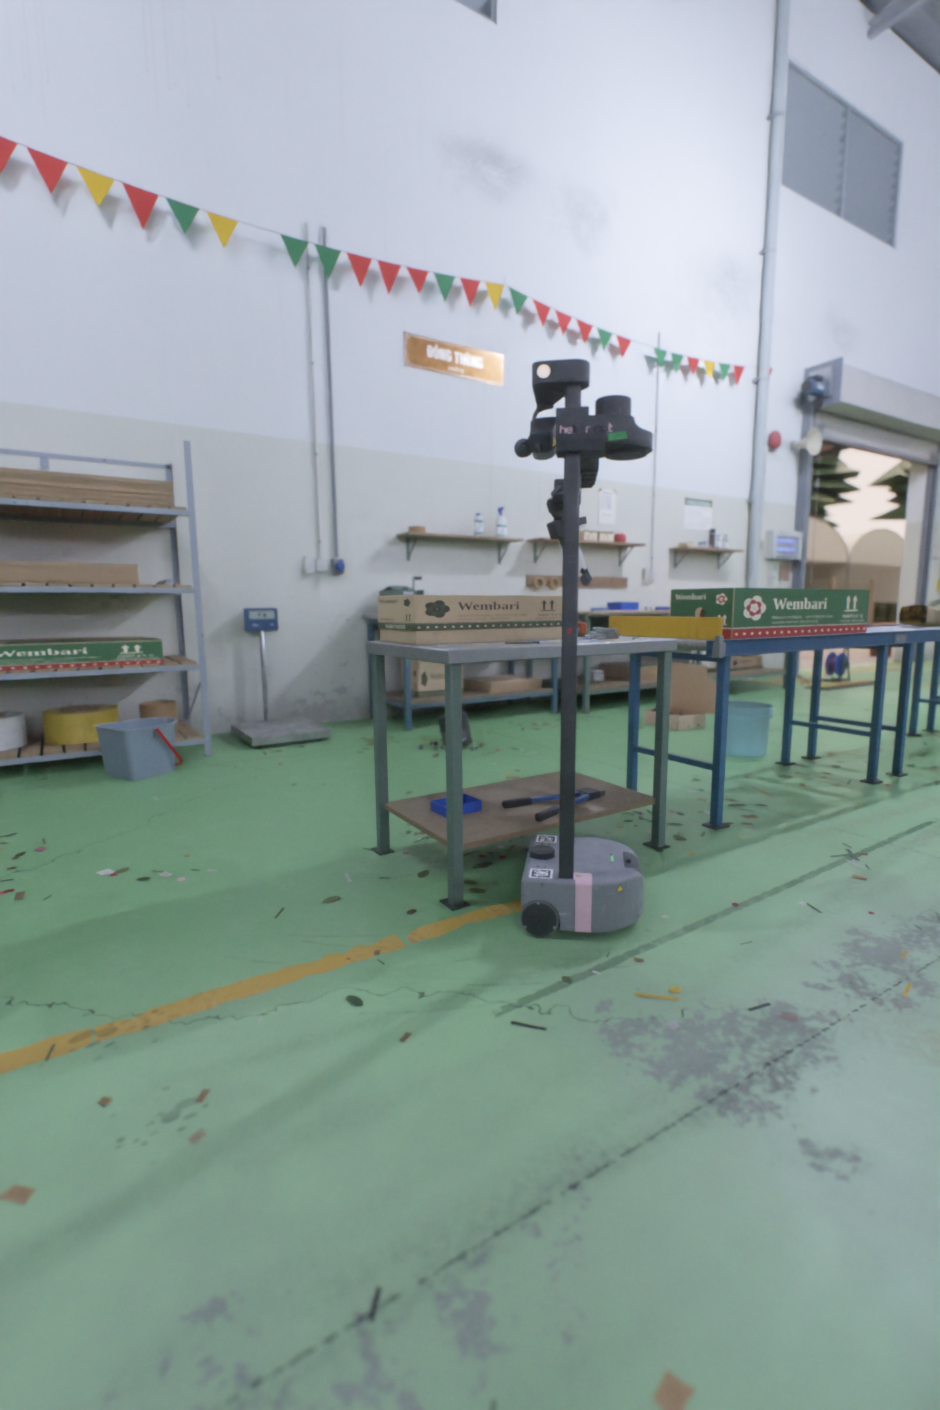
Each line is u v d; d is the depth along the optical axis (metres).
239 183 4.167
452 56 4.814
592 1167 1.012
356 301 4.656
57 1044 1.304
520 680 5.153
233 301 4.232
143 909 1.886
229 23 4.031
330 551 4.777
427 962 1.596
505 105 5.090
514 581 5.685
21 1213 0.941
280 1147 1.053
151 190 3.920
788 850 2.306
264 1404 0.714
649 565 6.540
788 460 7.534
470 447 5.292
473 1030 1.340
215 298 4.174
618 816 2.687
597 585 6.175
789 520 7.682
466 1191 0.972
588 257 5.686
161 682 4.278
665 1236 0.901
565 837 1.674
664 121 5.953
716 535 7.025
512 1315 0.802
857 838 2.420
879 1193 0.964
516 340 5.400
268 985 1.502
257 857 2.271
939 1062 1.238
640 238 5.969
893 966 1.566
